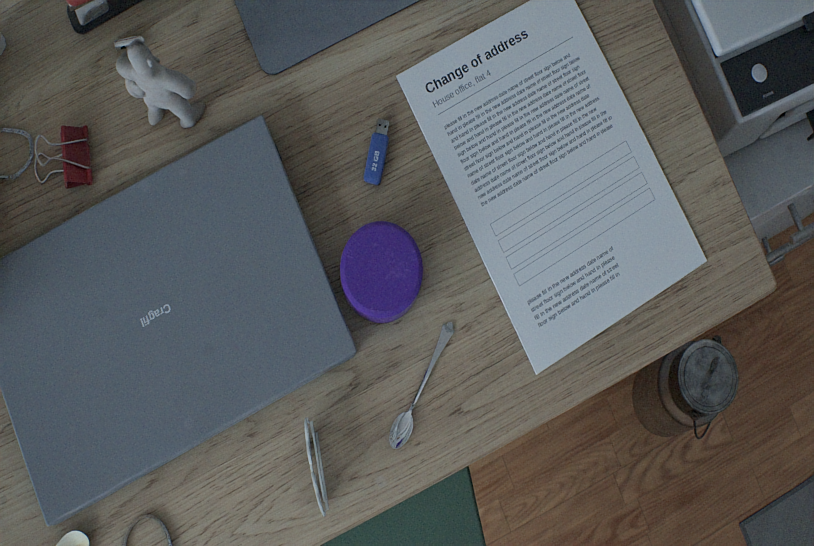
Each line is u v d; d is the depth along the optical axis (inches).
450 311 36.79
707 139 38.72
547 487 64.97
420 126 38.09
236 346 35.20
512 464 65.15
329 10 38.75
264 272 35.78
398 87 38.43
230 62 38.28
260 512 34.98
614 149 38.32
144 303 35.32
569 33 39.20
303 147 37.74
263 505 35.03
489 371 36.42
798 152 46.07
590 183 37.99
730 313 37.36
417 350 36.44
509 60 38.82
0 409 35.15
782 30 40.91
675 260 37.56
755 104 39.96
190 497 34.94
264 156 36.64
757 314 68.08
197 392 34.80
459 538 46.52
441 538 46.47
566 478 65.15
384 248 35.97
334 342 35.42
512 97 38.51
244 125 36.84
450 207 37.58
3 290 35.12
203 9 38.66
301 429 35.64
